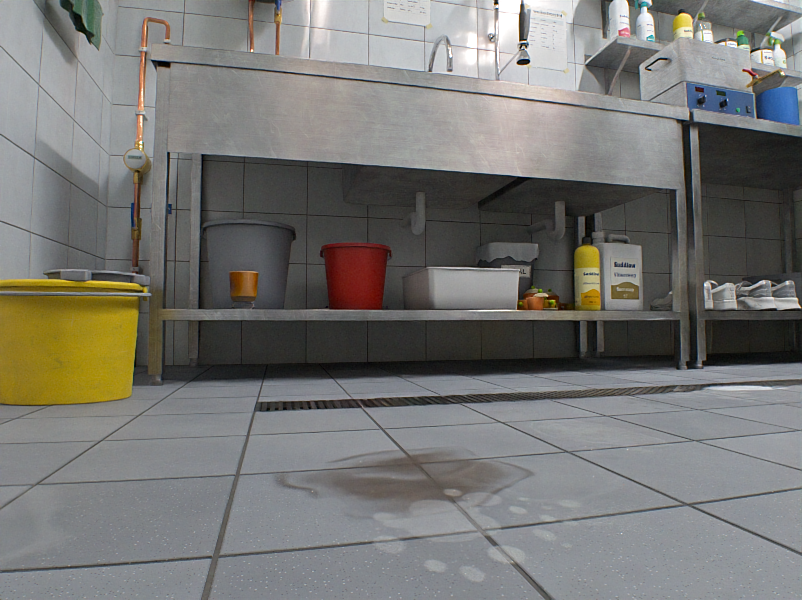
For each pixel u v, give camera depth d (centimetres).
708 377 146.0
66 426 78.1
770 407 93.7
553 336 230.3
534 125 157.1
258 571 33.0
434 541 37.8
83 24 139.3
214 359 195.4
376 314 144.3
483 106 153.3
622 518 41.8
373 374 160.9
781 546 35.8
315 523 41.2
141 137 186.9
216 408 96.6
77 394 99.5
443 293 153.7
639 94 247.7
